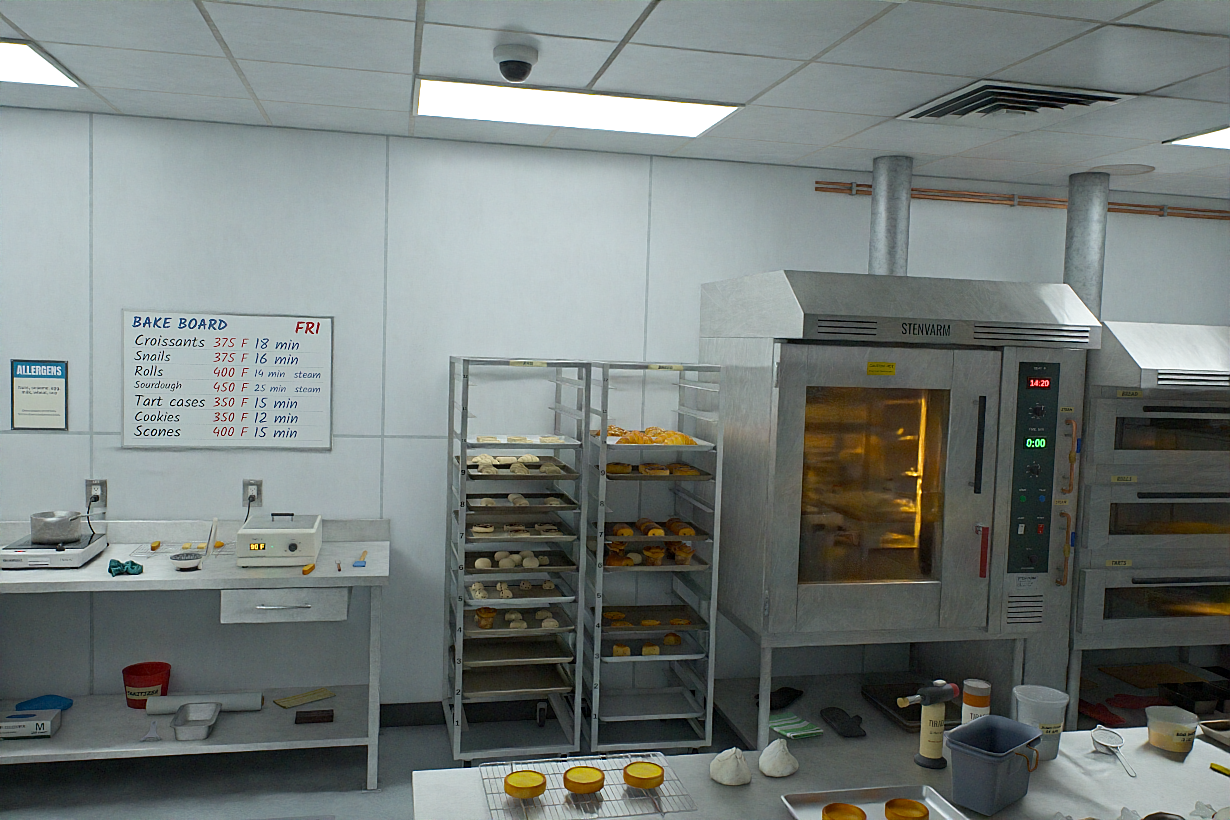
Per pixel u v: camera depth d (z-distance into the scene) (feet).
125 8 9.399
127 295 14.250
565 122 13.518
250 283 14.596
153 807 12.619
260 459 14.796
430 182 15.050
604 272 15.721
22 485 14.125
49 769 13.601
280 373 14.744
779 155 15.477
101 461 14.327
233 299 14.561
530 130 14.244
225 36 10.187
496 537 13.331
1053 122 12.451
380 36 10.014
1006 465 13.505
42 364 14.057
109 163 14.081
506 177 15.289
